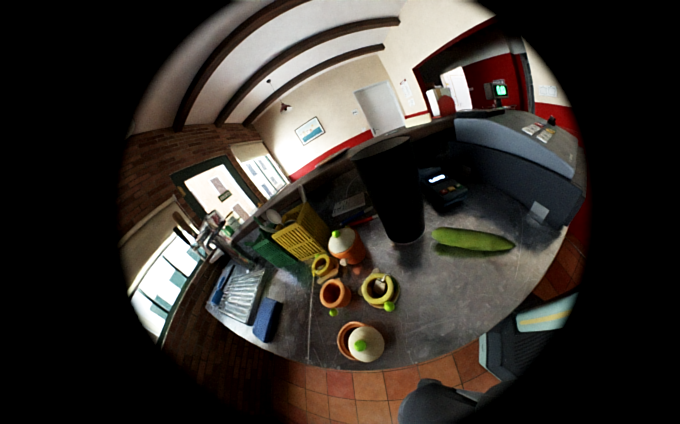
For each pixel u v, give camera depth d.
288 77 1.163
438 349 0.069
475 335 0.055
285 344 0.138
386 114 2.237
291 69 1.005
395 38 0.683
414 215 0.187
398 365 0.073
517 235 0.096
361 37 0.732
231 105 0.818
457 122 0.221
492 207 0.166
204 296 0.392
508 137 0.099
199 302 0.319
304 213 0.304
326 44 0.744
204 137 0.726
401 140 0.174
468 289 0.109
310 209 0.348
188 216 0.498
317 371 0.421
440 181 0.268
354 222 0.360
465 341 0.057
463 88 2.012
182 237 0.193
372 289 0.174
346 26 0.452
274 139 2.175
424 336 0.094
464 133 0.220
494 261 0.106
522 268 0.062
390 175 0.145
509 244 0.092
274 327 0.178
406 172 0.144
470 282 0.114
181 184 0.459
